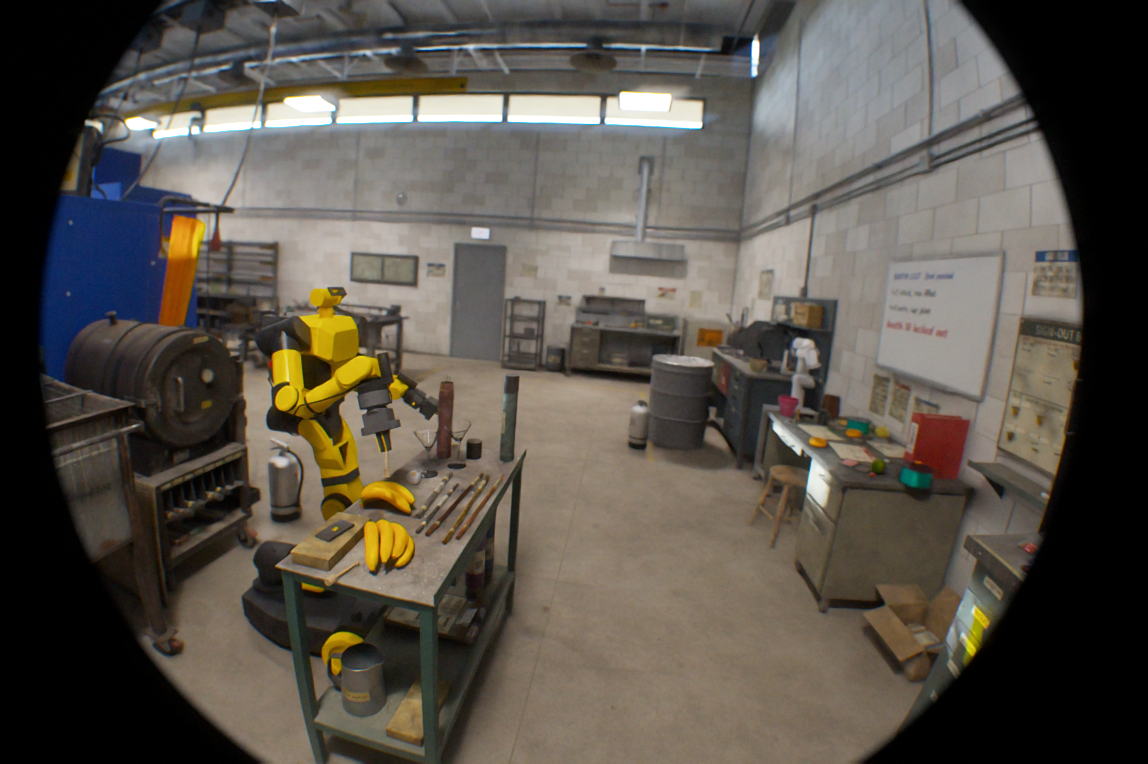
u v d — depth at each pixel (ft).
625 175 25.268
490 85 25.750
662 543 9.121
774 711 5.099
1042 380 5.166
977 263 6.839
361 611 5.587
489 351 27.575
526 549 8.583
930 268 8.191
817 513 7.505
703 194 24.789
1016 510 5.385
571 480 11.818
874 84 10.582
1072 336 4.600
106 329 6.148
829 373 12.505
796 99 16.440
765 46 21.630
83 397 4.521
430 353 28.138
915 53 8.613
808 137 15.289
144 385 5.563
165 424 5.917
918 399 8.296
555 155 25.693
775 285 18.048
